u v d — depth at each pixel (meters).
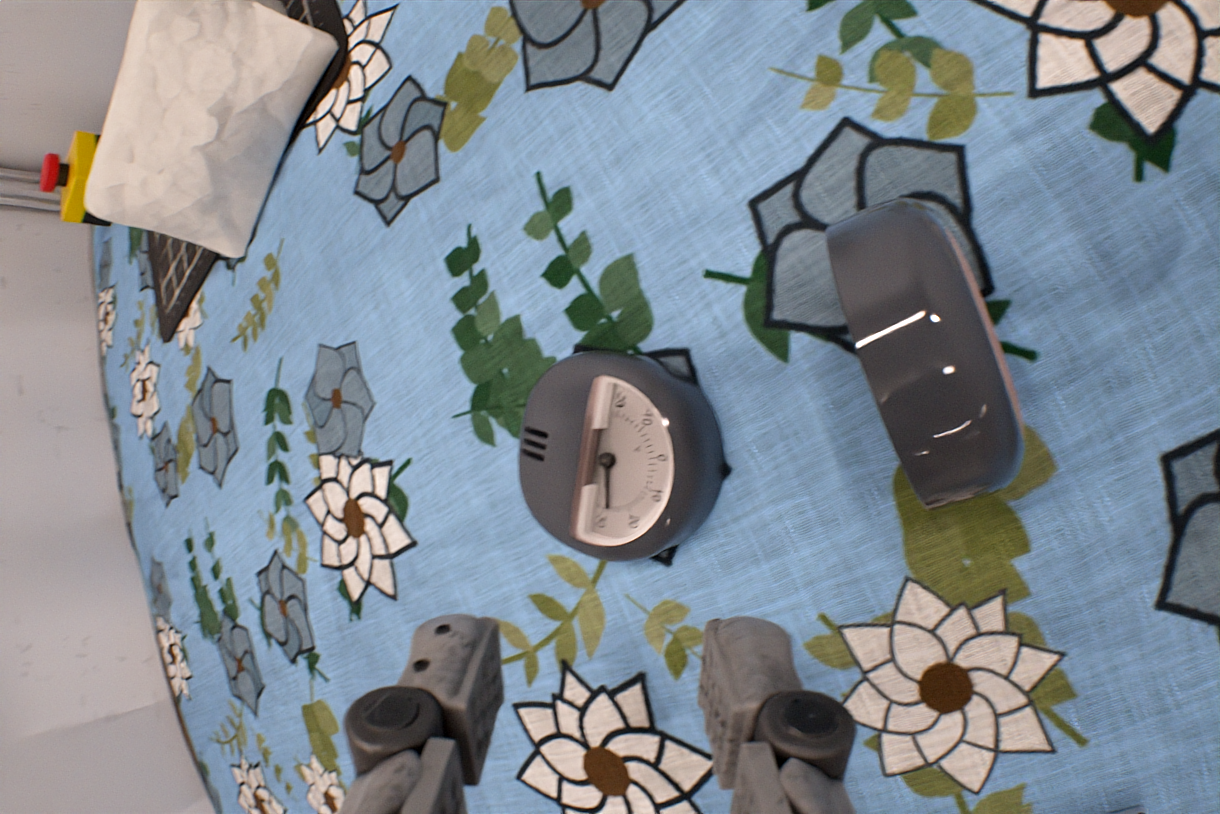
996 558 0.146
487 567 0.247
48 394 0.529
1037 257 0.138
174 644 0.477
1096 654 0.130
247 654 0.385
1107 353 0.129
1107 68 0.122
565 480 0.193
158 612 0.496
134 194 0.301
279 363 0.337
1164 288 0.120
